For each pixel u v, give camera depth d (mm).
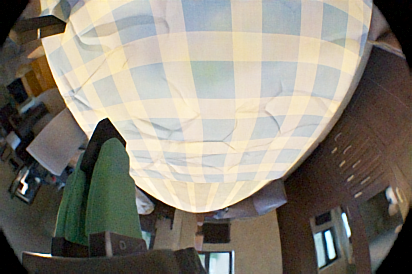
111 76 98
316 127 121
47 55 60
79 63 82
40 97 975
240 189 263
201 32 73
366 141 570
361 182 569
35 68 440
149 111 129
